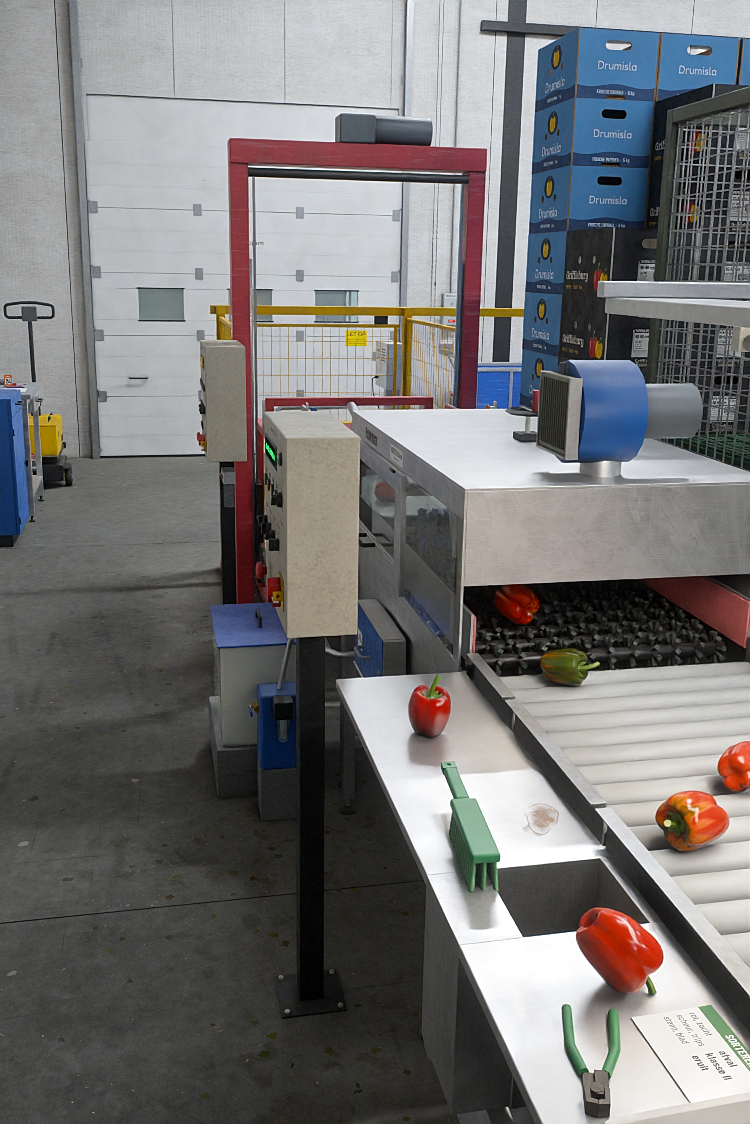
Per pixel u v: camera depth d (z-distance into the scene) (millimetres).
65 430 9989
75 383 9902
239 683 3593
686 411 2280
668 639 2440
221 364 4220
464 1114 1560
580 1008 1214
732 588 2461
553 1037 1167
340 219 9940
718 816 1543
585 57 3651
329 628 2229
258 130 9674
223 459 4319
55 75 9206
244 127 9643
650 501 2238
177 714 4345
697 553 2293
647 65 3701
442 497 2315
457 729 1946
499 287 10478
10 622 5420
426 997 1504
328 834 3444
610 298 2019
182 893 3106
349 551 2194
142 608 5678
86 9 9124
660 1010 1213
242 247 4725
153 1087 2371
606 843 1604
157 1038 2522
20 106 9212
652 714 2050
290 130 9730
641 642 2470
